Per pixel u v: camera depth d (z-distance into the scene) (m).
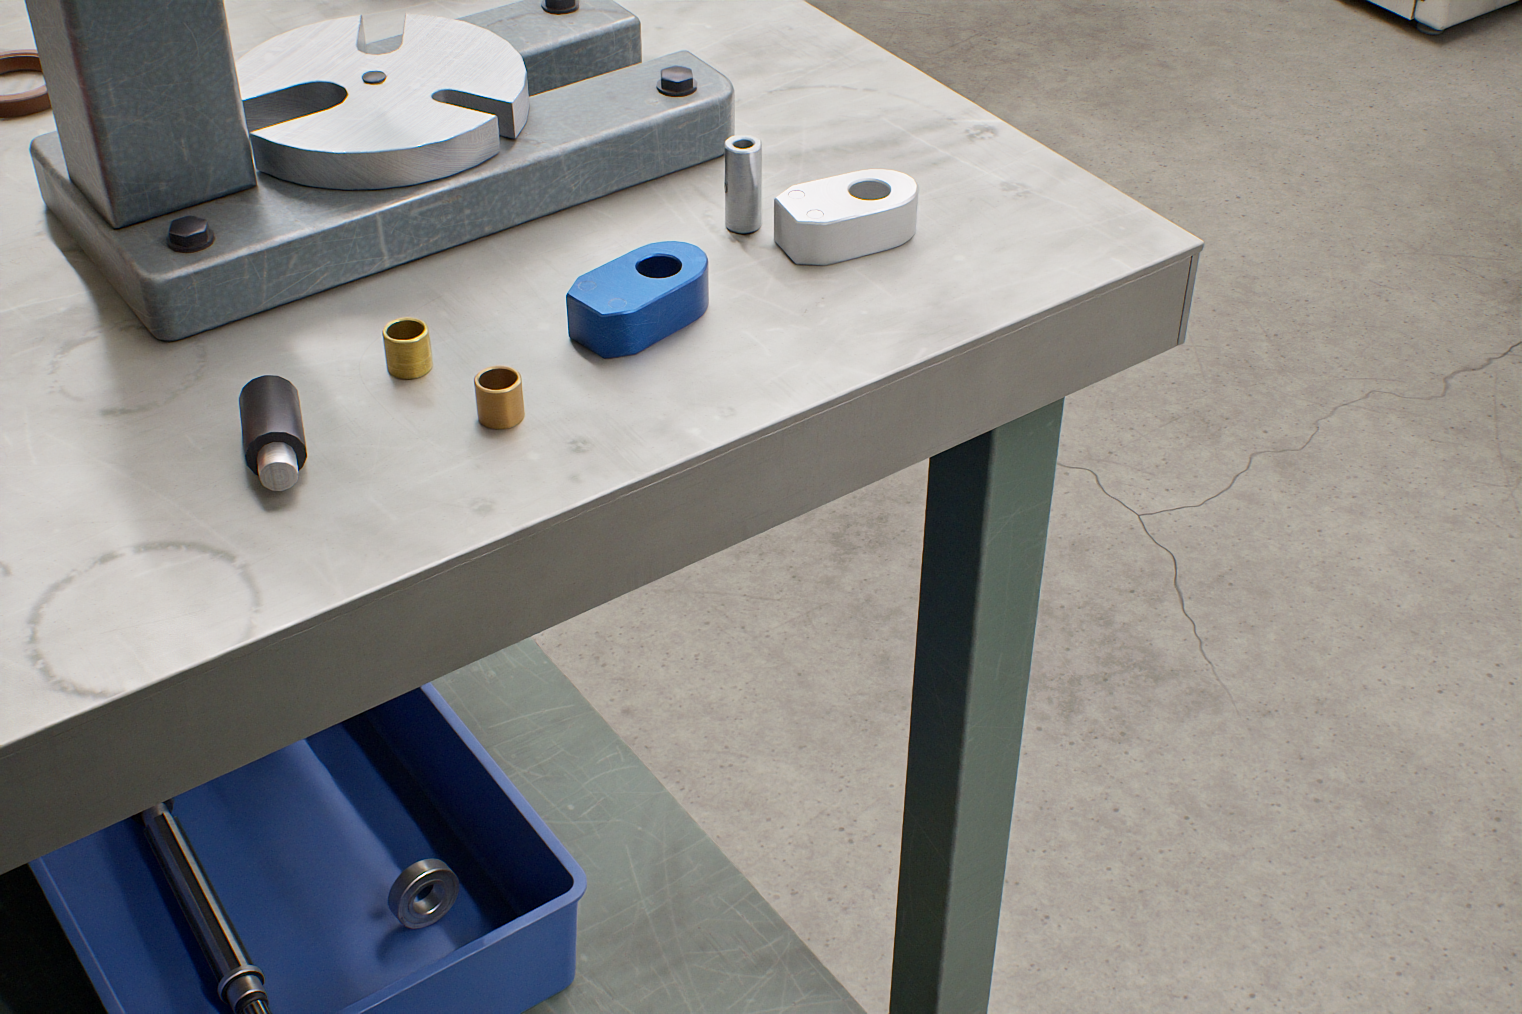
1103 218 0.960
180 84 0.856
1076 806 1.861
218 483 0.794
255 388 0.804
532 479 0.797
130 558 0.757
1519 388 2.397
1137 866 1.804
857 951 1.726
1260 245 2.652
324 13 1.134
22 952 1.424
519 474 0.799
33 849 0.714
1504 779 1.891
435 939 1.431
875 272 0.920
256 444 0.782
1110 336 0.941
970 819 1.189
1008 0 3.249
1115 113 2.943
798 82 1.070
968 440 1.015
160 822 1.482
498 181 0.927
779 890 1.779
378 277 0.914
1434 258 2.629
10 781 0.691
